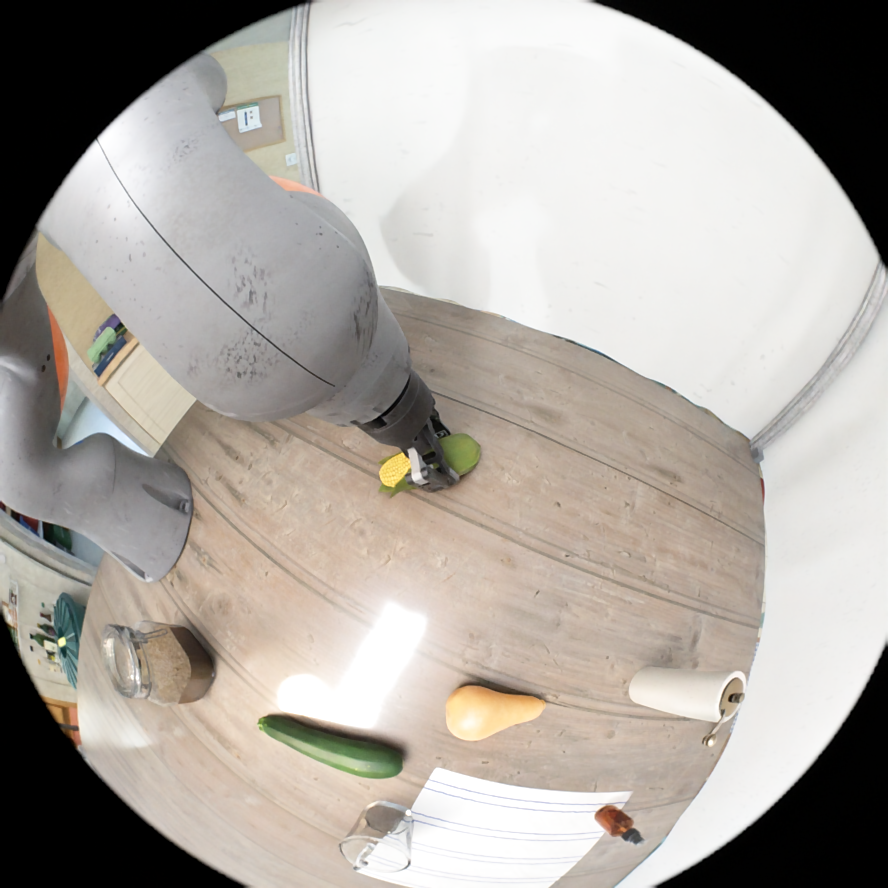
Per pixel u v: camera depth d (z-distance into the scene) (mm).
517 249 478
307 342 103
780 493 353
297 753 208
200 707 208
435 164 374
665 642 293
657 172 223
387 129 319
